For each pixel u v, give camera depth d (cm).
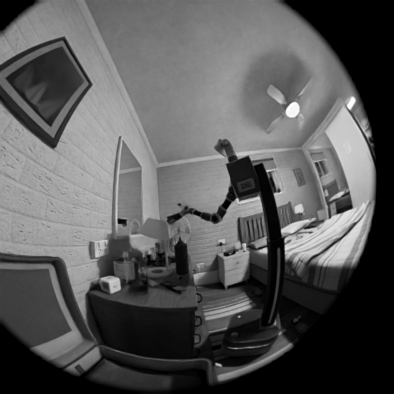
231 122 151.6
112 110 86.2
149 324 23.1
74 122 45.8
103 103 72.3
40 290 12.5
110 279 38.1
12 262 9.8
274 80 73.1
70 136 43.7
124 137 107.5
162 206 221.1
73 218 40.5
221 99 117.7
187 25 44.1
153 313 25.6
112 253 60.5
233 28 36.5
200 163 239.2
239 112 132.7
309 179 158.5
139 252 98.5
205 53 68.7
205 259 169.1
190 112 139.0
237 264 124.7
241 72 79.6
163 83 102.0
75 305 17.4
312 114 87.8
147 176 172.8
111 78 83.3
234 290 103.9
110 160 78.9
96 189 60.0
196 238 187.2
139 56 72.7
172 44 63.0
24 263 13.4
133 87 103.4
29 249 17.8
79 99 45.3
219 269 150.9
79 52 37.2
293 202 158.8
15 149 18.4
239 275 116.3
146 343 17.5
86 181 53.0
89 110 57.1
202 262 168.1
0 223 11.1
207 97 117.1
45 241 24.7
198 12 29.8
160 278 53.7
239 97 110.7
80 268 34.9
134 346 16.4
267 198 51.9
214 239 179.8
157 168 253.9
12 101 12.6
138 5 24.7
